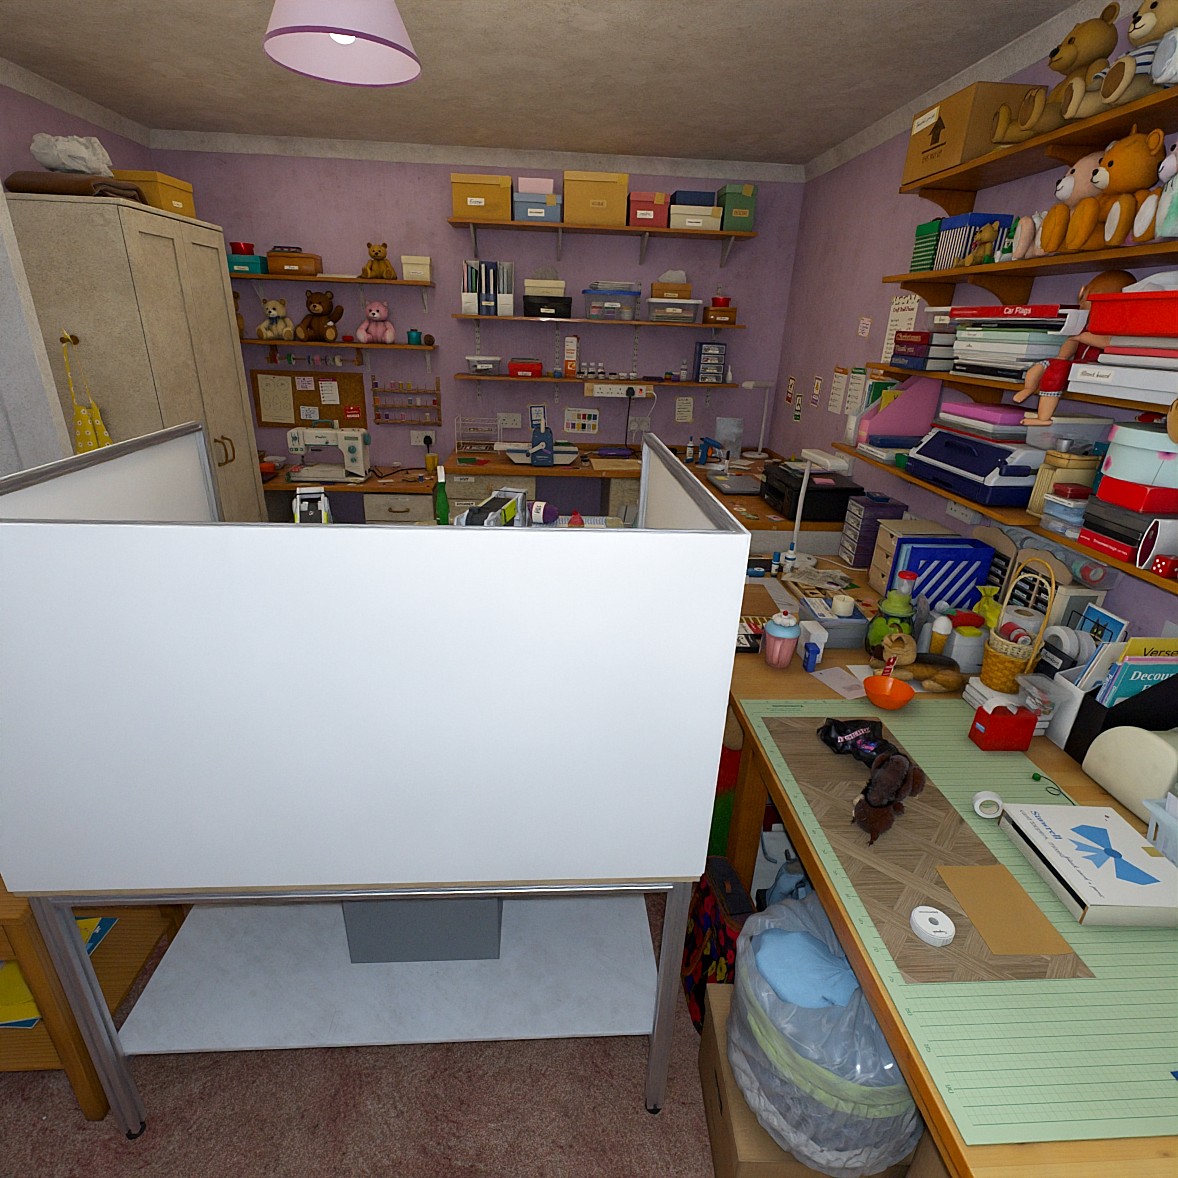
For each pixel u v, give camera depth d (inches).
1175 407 46.88
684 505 52.56
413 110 113.22
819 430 134.35
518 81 97.40
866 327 114.99
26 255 91.67
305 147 135.00
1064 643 62.23
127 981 59.76
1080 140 62.23
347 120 120.65
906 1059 34.70
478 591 36.66
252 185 137.42
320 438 140.79
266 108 115.26
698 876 46.39
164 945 71.07
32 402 63.51
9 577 34.70
